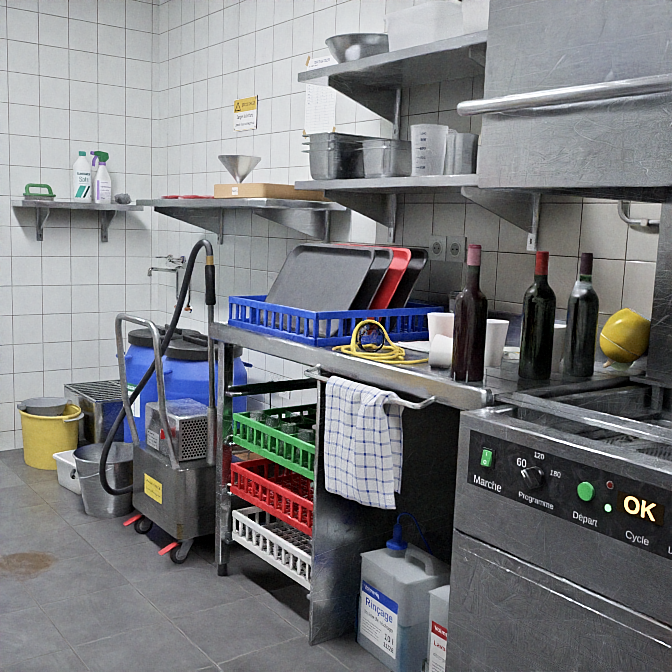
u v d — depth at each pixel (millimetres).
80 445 4314
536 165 1463
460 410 2586
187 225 4215
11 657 2231
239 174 3325
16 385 4167
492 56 1532
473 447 1610
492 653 1597
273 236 3548
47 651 2268
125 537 3096
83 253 4282
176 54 4212
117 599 2592
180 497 2804
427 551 2583
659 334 1981
